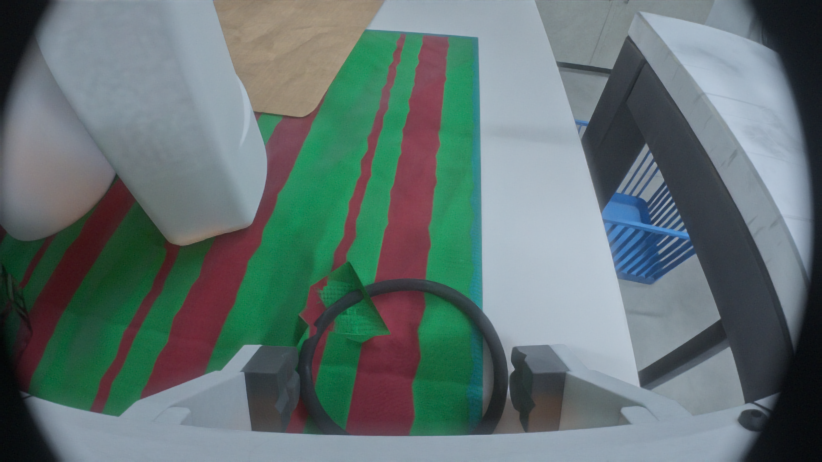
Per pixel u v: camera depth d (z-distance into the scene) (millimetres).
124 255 137
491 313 125
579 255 140
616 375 112
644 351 1018
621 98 221
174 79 93
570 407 82
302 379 105
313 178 164
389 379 111
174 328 119
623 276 1149
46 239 141
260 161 148
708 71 160
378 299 127
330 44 241
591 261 139
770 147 125
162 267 134
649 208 1283
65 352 111
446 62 229
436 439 51
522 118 195
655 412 64
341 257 138
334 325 120
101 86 86
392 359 114
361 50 238
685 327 1061
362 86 211
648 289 1147
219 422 78
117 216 149
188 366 111
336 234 145
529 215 153
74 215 142
